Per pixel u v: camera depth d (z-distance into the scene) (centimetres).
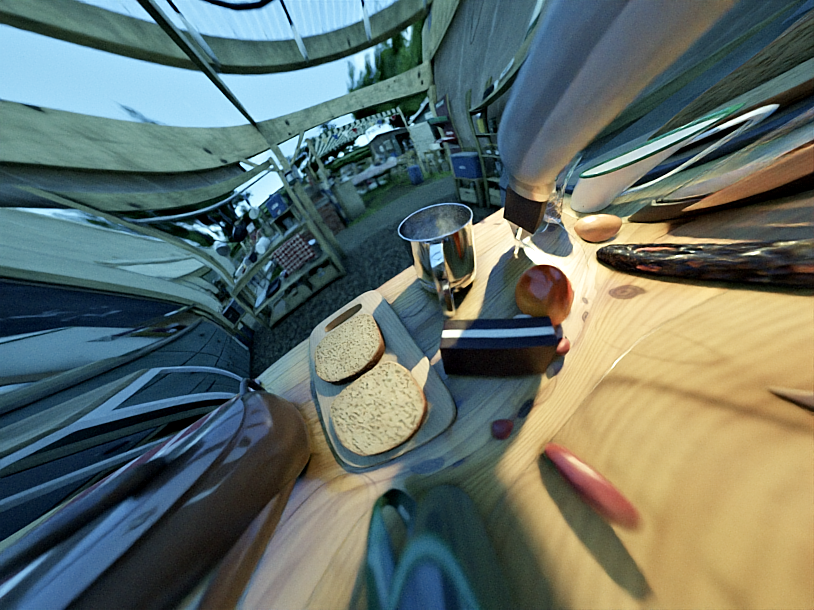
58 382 84.7
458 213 25.2
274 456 11.5
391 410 16.5
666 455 9.6
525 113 8.2
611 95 7.2
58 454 74.3
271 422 13.3
